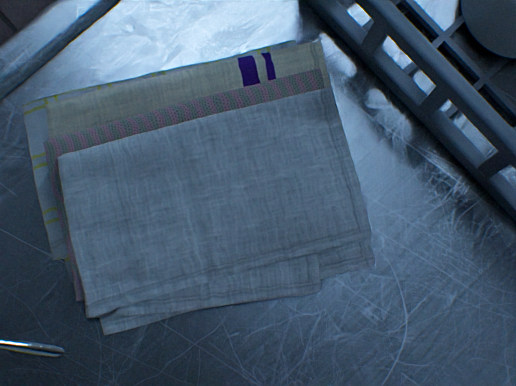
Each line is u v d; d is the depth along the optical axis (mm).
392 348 887
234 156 882
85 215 861
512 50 903
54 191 866
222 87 895
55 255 870
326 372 880
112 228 865
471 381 888
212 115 881
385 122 914
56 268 874
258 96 889
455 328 894
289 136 888
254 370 875
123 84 883
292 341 881
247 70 895
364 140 911
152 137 871
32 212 879
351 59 920
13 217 877
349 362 882
